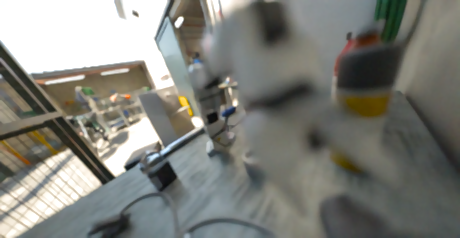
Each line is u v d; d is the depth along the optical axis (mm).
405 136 234
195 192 239
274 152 70
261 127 67
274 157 70
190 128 1707
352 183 184
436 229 126
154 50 3792
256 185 220
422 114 284
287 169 72
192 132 452
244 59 64
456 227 124
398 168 84
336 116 67
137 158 1790
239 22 57
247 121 80
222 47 80
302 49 71
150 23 3058
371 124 156
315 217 159
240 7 56
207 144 364
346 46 295
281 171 72
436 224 129
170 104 1456
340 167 206
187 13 6451
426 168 177
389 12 388
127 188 298
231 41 68
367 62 135
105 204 269
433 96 255
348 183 185
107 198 284
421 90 302
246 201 199
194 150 377
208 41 91
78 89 3328
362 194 168
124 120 4082
